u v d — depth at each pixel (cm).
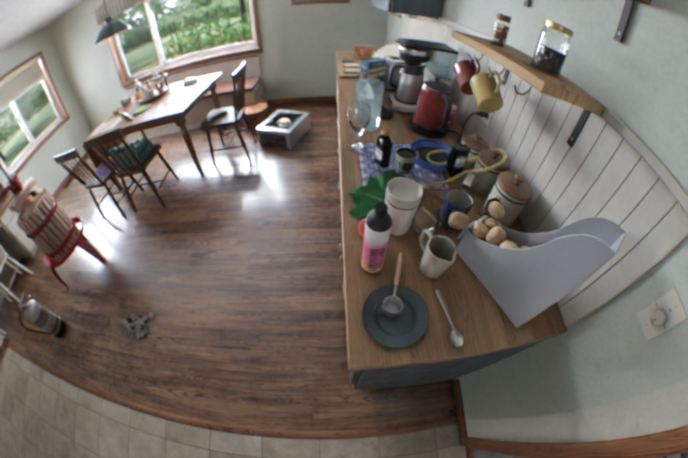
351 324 55.7
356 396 122.7
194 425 104.6
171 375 119.9
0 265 96.9
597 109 35.6
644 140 27.4
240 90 198.6
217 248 175.9
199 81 204.6
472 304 58.7
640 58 21.1
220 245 177.6
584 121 42.5
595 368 40.9
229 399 116.8
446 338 53.8
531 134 64.8
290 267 168.9
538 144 62.5
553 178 58.3
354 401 121.0
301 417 114.7
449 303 58.9
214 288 156.9
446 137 104.3
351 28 241.5
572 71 42.3
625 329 34.1
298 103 319.6
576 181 49.6
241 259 171.2
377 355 51.6
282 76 286.8
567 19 36.1
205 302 150.5
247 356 132.6
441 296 59.5
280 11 215.9
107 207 202.2
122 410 99.6
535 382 63.3
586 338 46.0
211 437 102.3
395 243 69.1
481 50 51.2
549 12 40.9
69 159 121.8
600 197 42.2
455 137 105.0
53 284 142.3
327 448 105.3
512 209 65.4
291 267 168.9
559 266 38.9
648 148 26.0
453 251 58.1
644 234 30.2
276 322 146.1
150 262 165.8
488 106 59.8
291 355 134.9
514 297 52.6
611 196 38.8
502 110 77.6
